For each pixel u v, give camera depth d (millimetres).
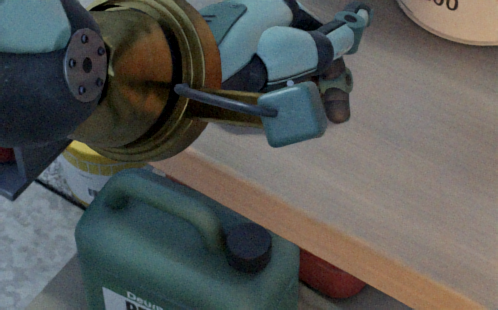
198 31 475
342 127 712
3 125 412
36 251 1710
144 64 445
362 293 1475
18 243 1718
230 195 708
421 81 733
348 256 679
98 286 1334
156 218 1295
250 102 443
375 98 725
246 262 1231
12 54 403
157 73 454
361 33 571
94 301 1364
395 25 761
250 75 521
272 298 1253
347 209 676
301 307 1464
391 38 755
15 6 388
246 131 710
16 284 1677
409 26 761
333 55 552
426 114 718
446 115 717
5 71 402
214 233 1250
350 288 1444
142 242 1277
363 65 741
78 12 419
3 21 386
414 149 702
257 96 440
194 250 1270
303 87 417
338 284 1436
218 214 1298
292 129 418
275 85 532
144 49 446
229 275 1251
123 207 1304
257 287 1246
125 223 1291
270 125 419
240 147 703
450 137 707
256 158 698
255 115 413
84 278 1345
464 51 748
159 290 1275
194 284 1251
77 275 1493
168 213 1299
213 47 480
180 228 1287
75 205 1761
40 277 1684
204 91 466
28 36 394
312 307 1464
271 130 419
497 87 730
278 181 688
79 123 426
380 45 751
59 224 1737
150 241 1277
